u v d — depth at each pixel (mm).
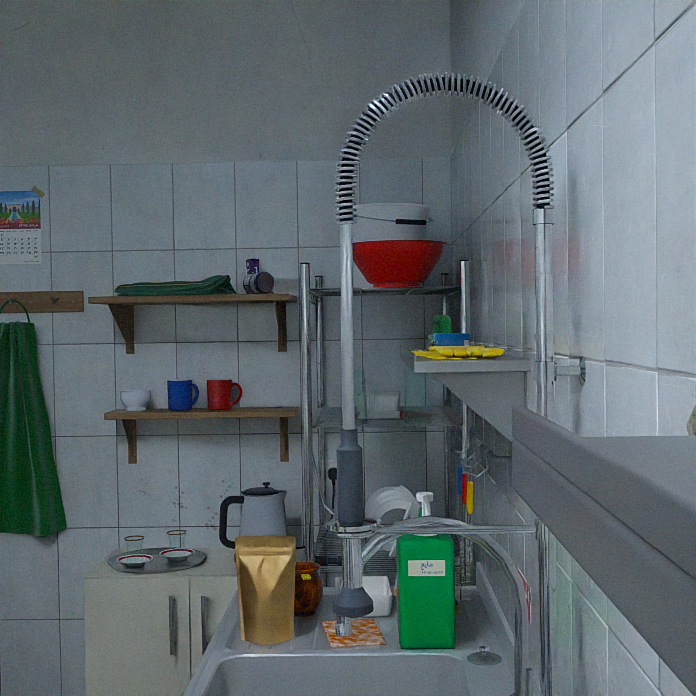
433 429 3185
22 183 3198
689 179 810
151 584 2841
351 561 1234
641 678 981
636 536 193
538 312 1226
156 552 3145
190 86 3181
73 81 3190
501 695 1740
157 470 3212
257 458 3202
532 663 1662
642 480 186
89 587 2846
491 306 2147
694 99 795
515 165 1765
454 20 2998
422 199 3168
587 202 1189
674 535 166
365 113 1231
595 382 1161
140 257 3195
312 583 2236
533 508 312
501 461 1874
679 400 846
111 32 3183
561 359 1369
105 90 3188
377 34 3161
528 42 1604
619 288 1042
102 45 3185
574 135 1259
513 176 1792
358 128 1219
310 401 2501
